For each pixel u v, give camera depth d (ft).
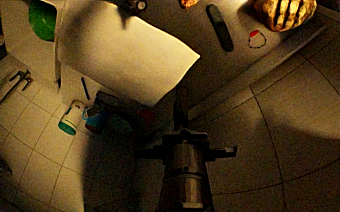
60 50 1.181
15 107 1.397
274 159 0.650
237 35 0.937
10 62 1.435
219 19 0.832
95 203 1.686
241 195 0.712
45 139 1.659
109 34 1.061
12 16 0.861
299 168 0.462
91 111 1.595
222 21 0.841
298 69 0.690
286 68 0.806
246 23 0.829
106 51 1.214
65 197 1.415
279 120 0.739
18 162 1.106
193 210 0.242
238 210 0.654
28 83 1.614
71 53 1.232
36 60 1.711
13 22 0.976
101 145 2.360
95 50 1.206
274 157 0.657
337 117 0.322
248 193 0.678
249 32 0.883
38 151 1.473
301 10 0.370
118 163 2.391
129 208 1.639
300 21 0.442
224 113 1.299
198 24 0.935
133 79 1.492
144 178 2.019
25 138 1.377
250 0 0.663
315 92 0.517
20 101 1.514
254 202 0.599
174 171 0.429
